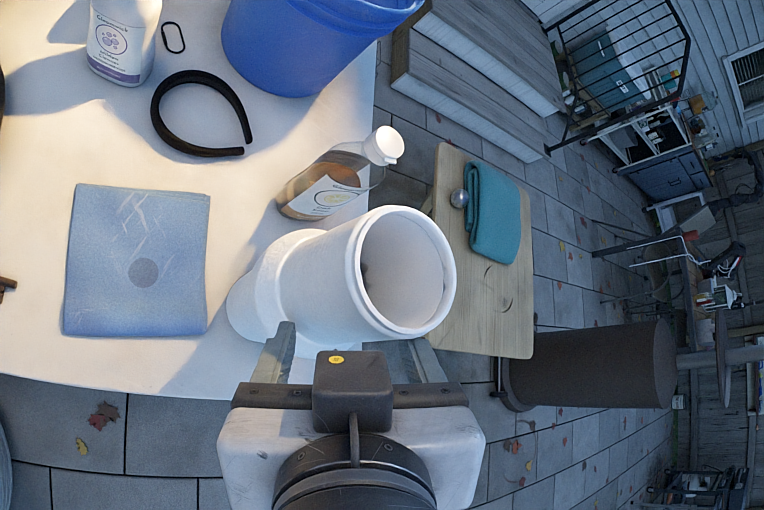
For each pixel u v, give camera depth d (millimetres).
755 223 3331
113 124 399
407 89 1817
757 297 3180
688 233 2190
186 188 444
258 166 512
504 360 1774
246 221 484
